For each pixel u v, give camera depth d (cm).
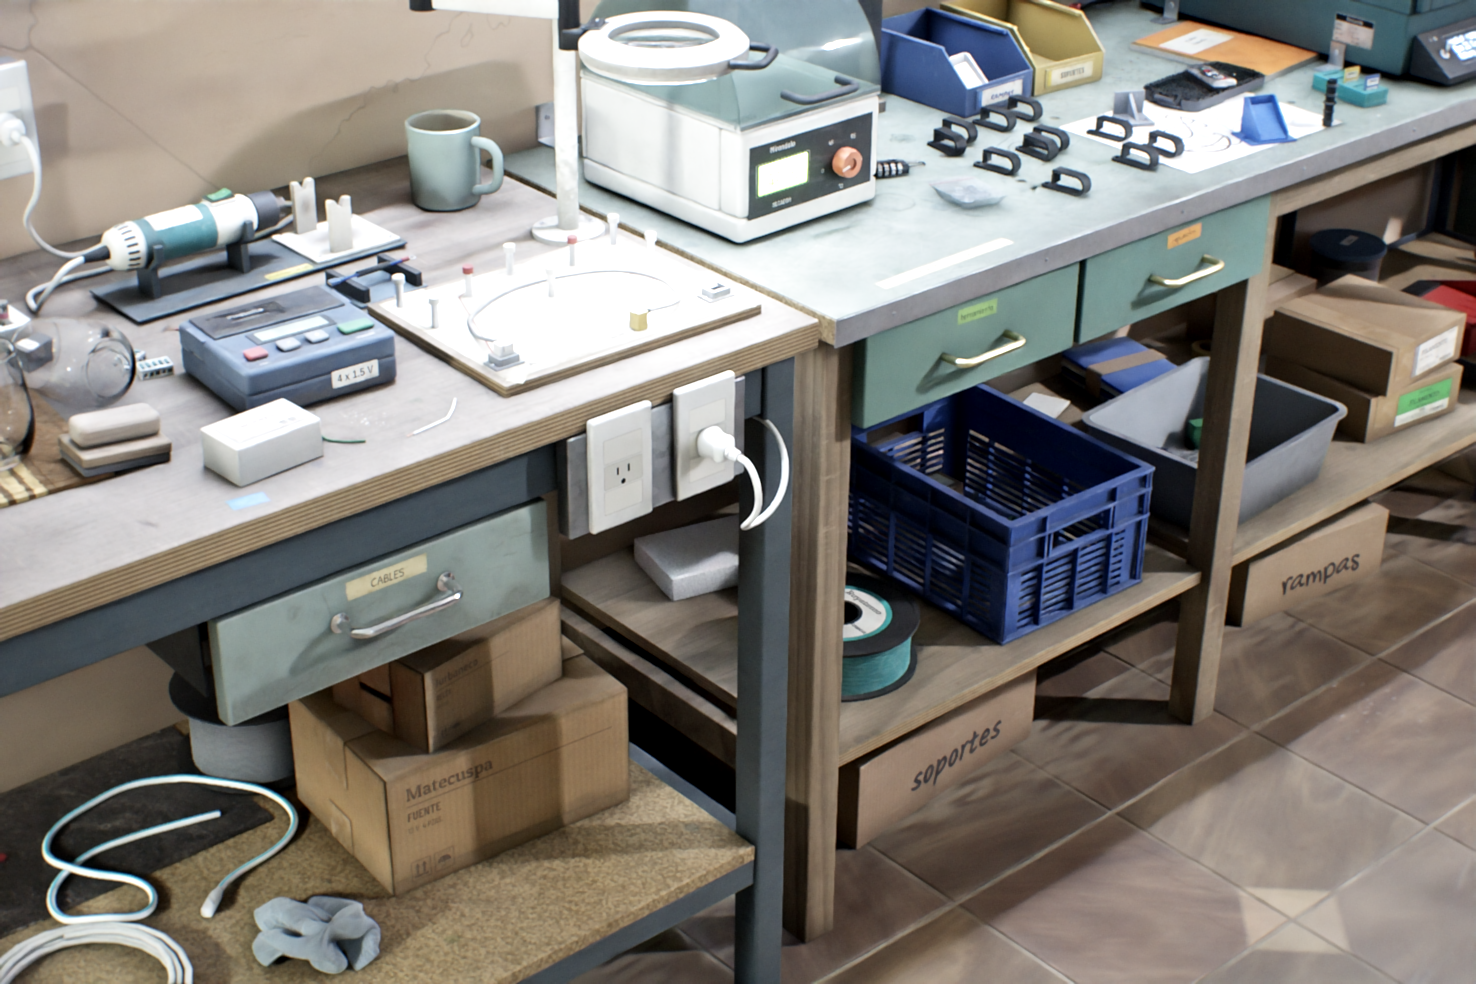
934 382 240.5
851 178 248.5
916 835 285.7
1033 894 275.3
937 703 268.9
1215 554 295.2
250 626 187.4
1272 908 273.6
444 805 234.4
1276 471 308.4
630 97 245.9
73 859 240.0
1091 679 318.2
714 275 226.6
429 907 234.0
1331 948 266.6
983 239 244.1
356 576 193.0
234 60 239.5
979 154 268.1
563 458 202.3
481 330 211.1
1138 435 322.6
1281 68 296.7
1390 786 295.8
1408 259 400.8
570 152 231.2
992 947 266.4
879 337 231.9
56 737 256.4
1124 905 273.5
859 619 273.1
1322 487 318.5
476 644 232.6
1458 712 311.4
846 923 270.1
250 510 182.3
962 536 281.3
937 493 282.7
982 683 273.2
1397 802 292.7
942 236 244.7
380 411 198.6
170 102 236.3
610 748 246.0
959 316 239.1
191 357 202.1
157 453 188.7
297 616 190.3
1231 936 268.4
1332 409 317.4
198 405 199.3
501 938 229.7
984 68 290.9
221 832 244.6
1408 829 287.5
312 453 190.0
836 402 234.0
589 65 203.1
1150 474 286.6
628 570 296.0
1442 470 376.0
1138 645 326.2
